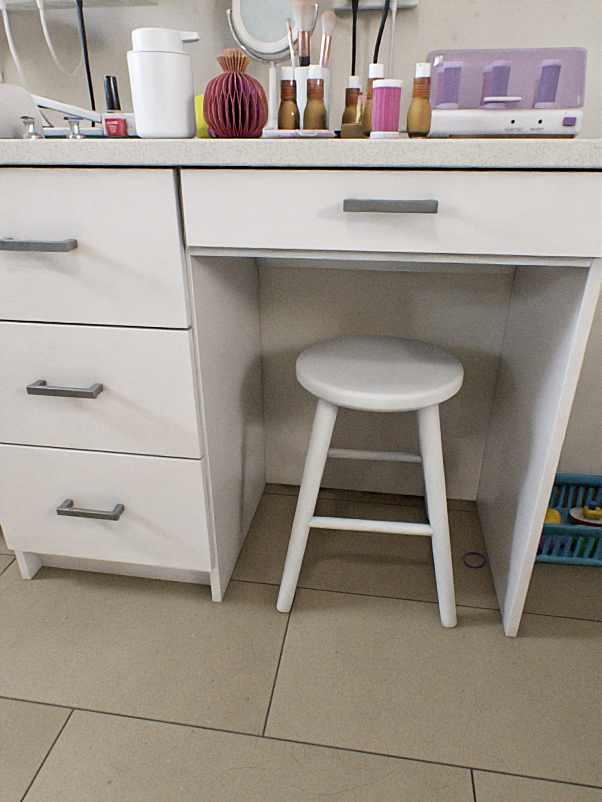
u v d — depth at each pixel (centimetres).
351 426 129.1
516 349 102.1
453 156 62.2
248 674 89.4
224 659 92.0
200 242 71.9
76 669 90.3
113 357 81.5
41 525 98.9
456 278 110.7
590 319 70.6
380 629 97.7
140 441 87.4
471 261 69.7
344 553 115.7
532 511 85.4
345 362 94.9
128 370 82.0
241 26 88.4
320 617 100.2
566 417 76.9
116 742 79.3
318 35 96.1
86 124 108.5
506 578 98.5
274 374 126.2
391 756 77.6
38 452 91.6
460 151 61.9
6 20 84.7
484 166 62.3
